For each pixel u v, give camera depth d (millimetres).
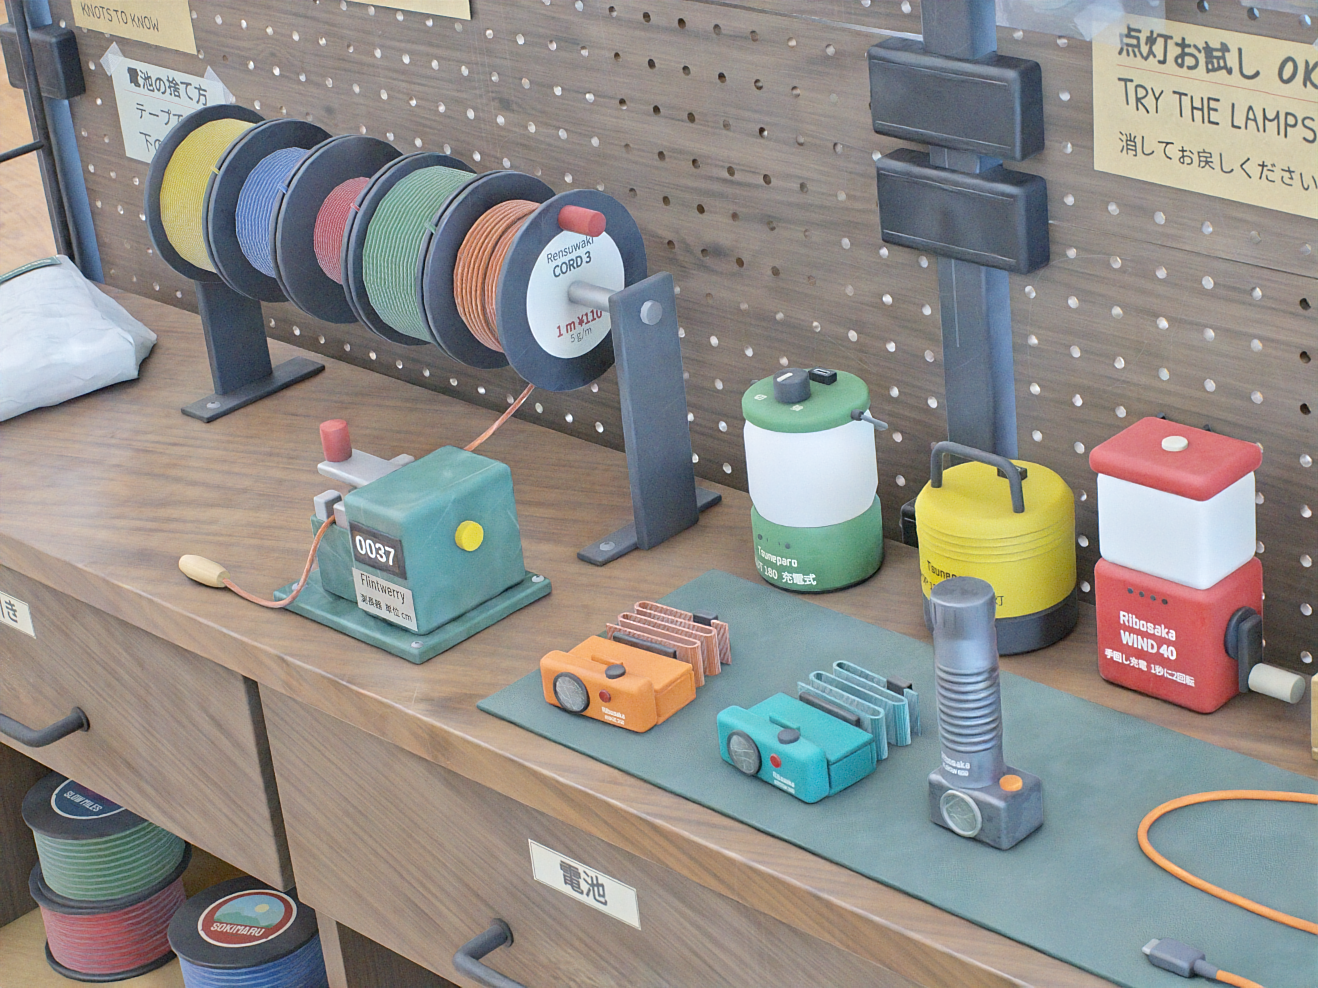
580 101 1494
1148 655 1229
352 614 1374
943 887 1120
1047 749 1206
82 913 1840
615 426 1579
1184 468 1182
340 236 1491
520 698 1293
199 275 1609
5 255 4273
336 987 1517
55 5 1826
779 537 1352
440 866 1355
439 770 1322
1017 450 1372
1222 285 1236
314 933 1789
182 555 1473
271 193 1523
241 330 1651
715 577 1381
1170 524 1193
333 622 1375
